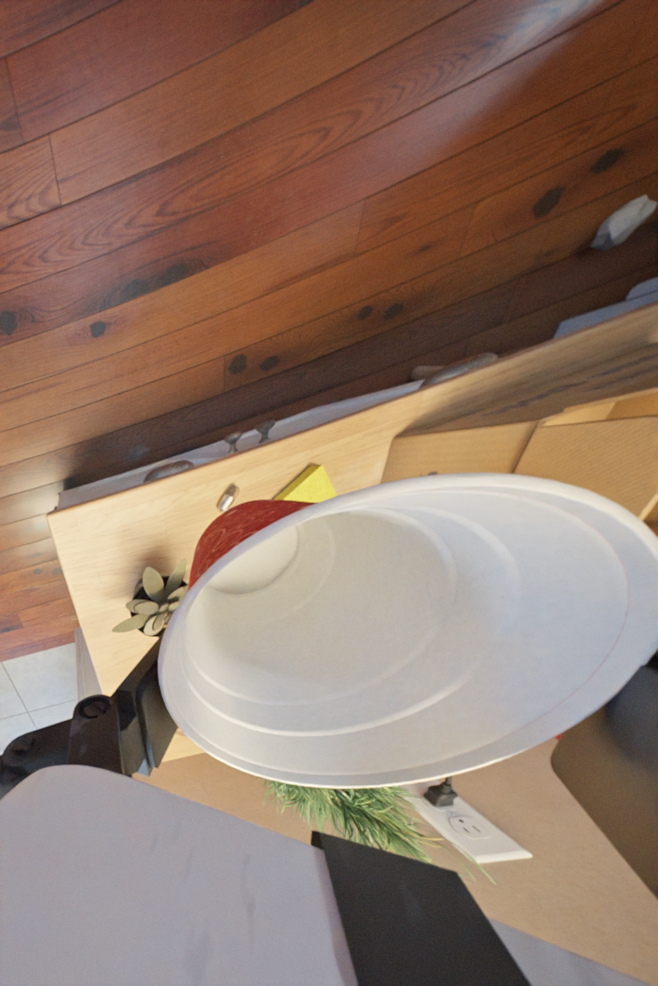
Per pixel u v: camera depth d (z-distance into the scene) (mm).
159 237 800
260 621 147
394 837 305
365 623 107
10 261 796
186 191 773
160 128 732
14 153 728
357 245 848
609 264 933
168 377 928
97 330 865
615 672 60
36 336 860
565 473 271
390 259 868
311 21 701
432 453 354
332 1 695
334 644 114
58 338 866
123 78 702
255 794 589
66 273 812
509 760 553
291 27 701
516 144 810
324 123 756
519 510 54
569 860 448
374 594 105
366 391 1001
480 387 373
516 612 69
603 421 251
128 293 838
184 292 848
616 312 903
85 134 726
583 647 62
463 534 67
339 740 93
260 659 127
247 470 389
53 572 1197
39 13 666
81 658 1117
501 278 916
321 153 774
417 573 88
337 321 912
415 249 865
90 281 822
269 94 730
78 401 935
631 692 58
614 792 60
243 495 403
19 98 701
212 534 120
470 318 947
